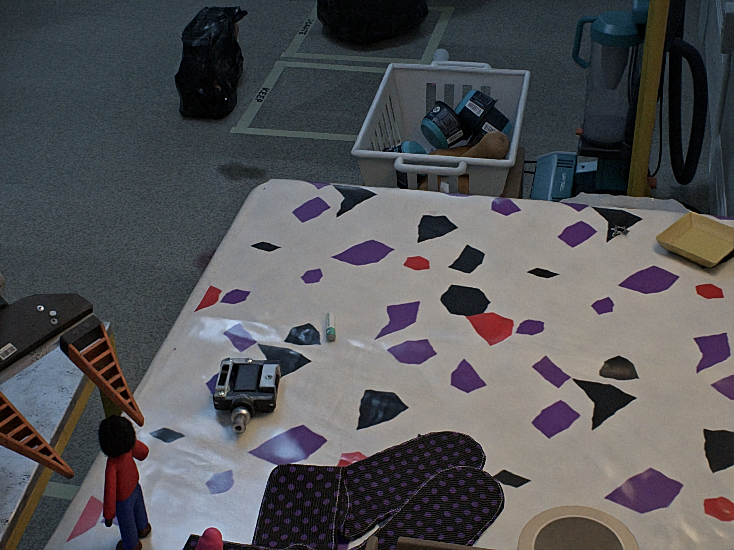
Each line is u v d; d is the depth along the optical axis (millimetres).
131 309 2584
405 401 1189
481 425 1154
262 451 1134
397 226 1470
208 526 1053
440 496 1068
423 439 1136
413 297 1341
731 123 2686
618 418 1156
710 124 3233
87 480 1109
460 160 2100
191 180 3060
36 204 2983
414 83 2464
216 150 3195
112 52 3786
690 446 1120
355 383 1215
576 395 1188
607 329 1278
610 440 1130
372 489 1082
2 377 924
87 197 3004
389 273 1383
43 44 3864
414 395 1196
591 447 1123
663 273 1365
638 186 2105
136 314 2567
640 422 1151
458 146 2423
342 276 1381
